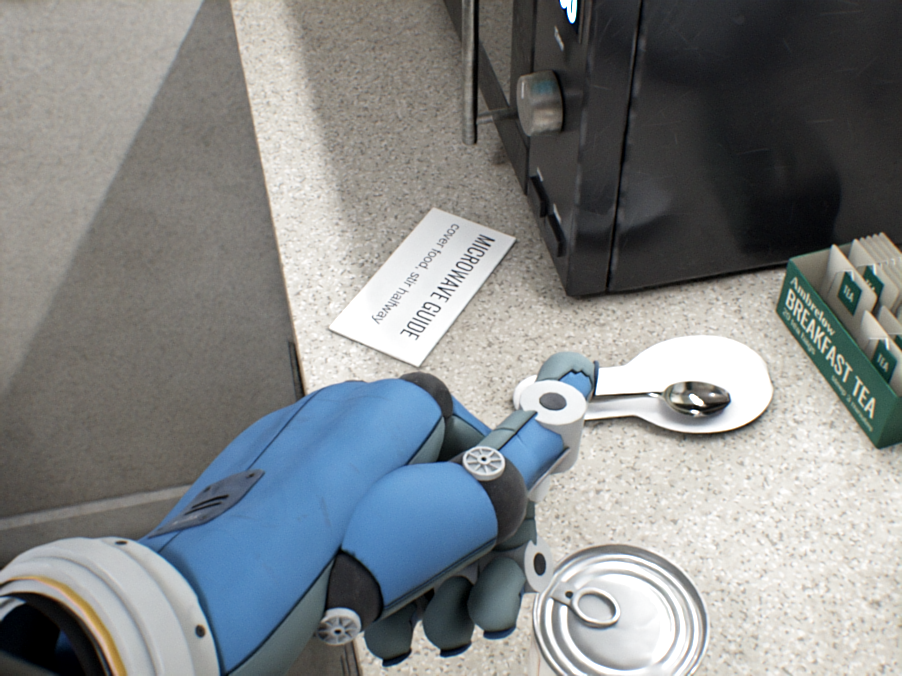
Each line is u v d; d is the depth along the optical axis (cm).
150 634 37.4
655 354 84.3
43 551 39.6
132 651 36.9
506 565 54.3
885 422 78.6
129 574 38.5
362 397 49.5
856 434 81.4
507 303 89.8
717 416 81.9
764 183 84.2
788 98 79.3
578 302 89.8
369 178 99.6
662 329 88.0
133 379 161.3
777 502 77.6
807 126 81.4
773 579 73.7
